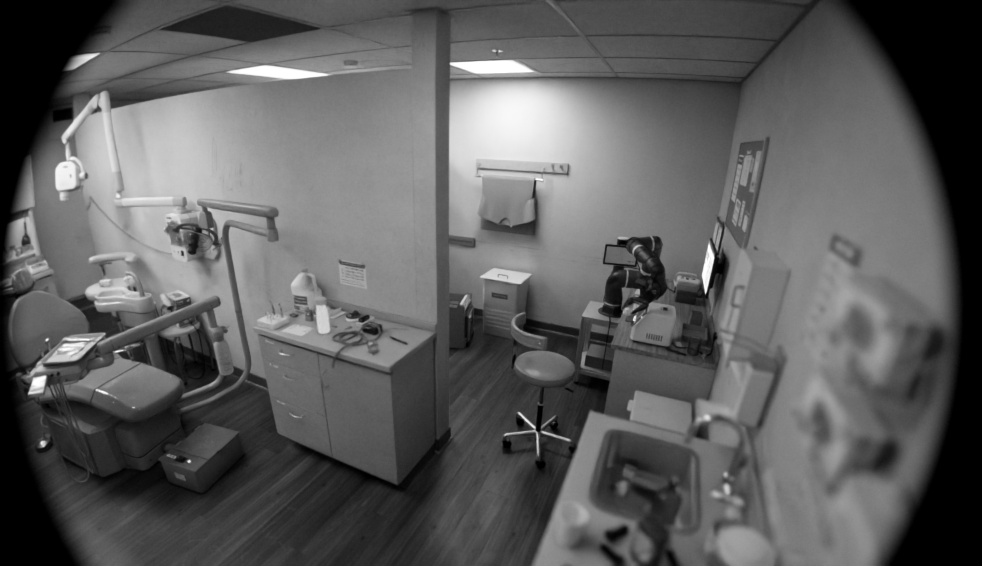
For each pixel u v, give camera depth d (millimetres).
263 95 2302
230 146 2547
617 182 3667
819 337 958
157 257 3355
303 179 2380
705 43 2019
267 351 2353
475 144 4087
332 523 2117
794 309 1187
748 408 1270
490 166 4081
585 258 4014
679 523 1296
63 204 4104
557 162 3823
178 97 2618
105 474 2206
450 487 2395
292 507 2193
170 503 2123
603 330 4180
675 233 3606
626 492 1441
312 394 2305
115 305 2886
